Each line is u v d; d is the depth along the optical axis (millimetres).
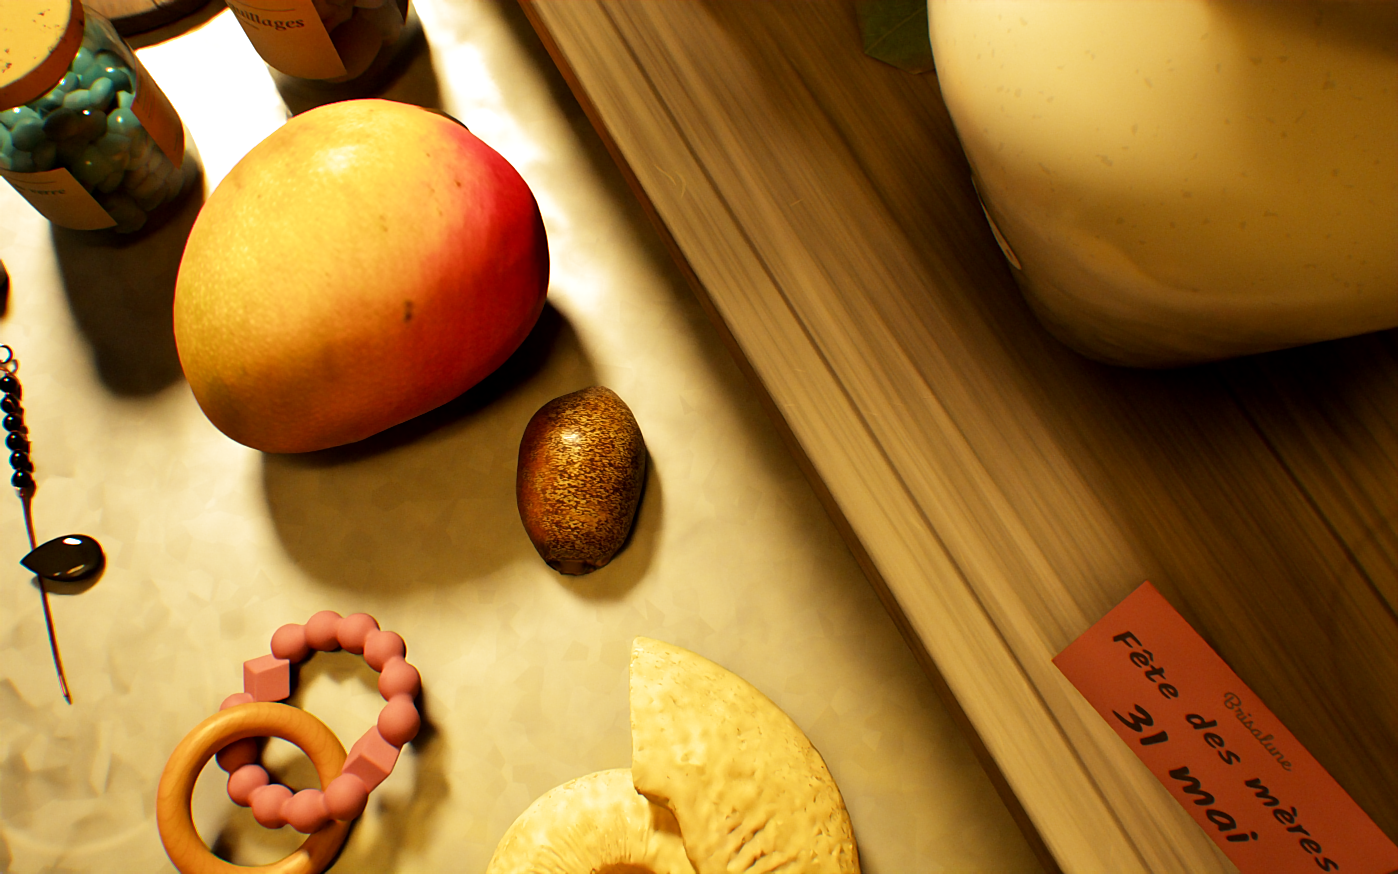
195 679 538
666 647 492
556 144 604
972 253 399
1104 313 305
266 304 475
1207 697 322
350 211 472
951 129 413
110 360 585
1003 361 388
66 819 524
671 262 582
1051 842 347
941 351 390
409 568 547
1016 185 267
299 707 532
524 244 503
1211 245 246
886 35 422
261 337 478
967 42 265
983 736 357
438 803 517
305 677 536
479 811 515
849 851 468
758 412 558
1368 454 373
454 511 553
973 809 503
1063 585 367
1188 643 318
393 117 492
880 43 422
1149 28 236
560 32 433
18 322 594
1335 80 226
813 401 388
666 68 426
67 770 530
